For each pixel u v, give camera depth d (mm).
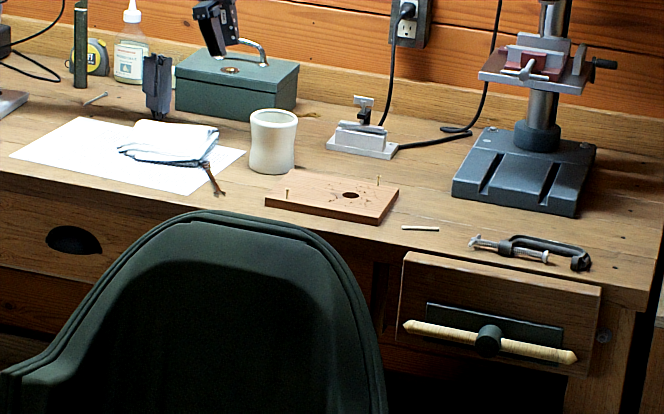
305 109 2797
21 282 3221
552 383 2944
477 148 2565
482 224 2336
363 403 1793
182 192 2360
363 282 2313
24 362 1856
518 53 2368
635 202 2479
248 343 1854
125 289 1867
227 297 1856
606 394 2264
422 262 2188
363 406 1792
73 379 1853
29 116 2641
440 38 2754
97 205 2365
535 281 2153
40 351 3060
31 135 2551
